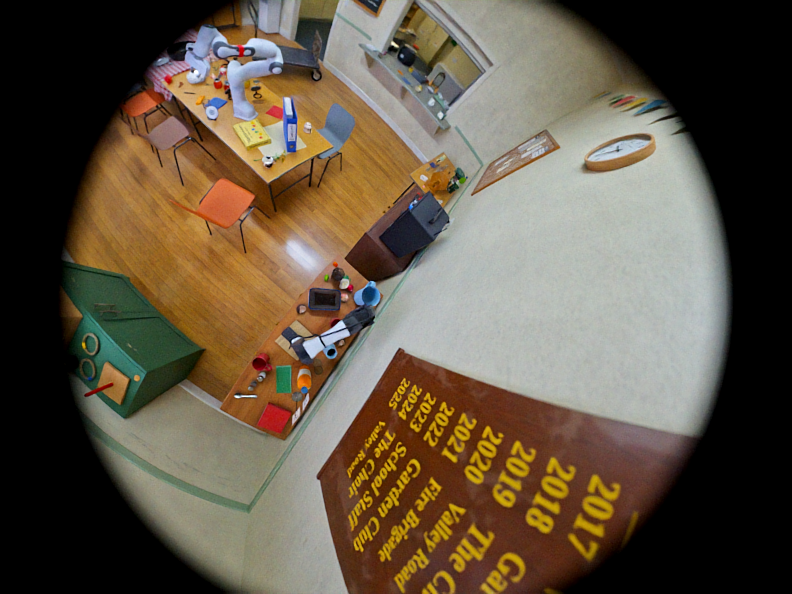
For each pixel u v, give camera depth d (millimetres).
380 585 113
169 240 926
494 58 986
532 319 349
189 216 1028
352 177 2037
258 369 732
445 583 90
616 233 256
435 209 991
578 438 143
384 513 237
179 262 995
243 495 568
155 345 617
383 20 950
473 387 340
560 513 94
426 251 1321
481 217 970
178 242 981
